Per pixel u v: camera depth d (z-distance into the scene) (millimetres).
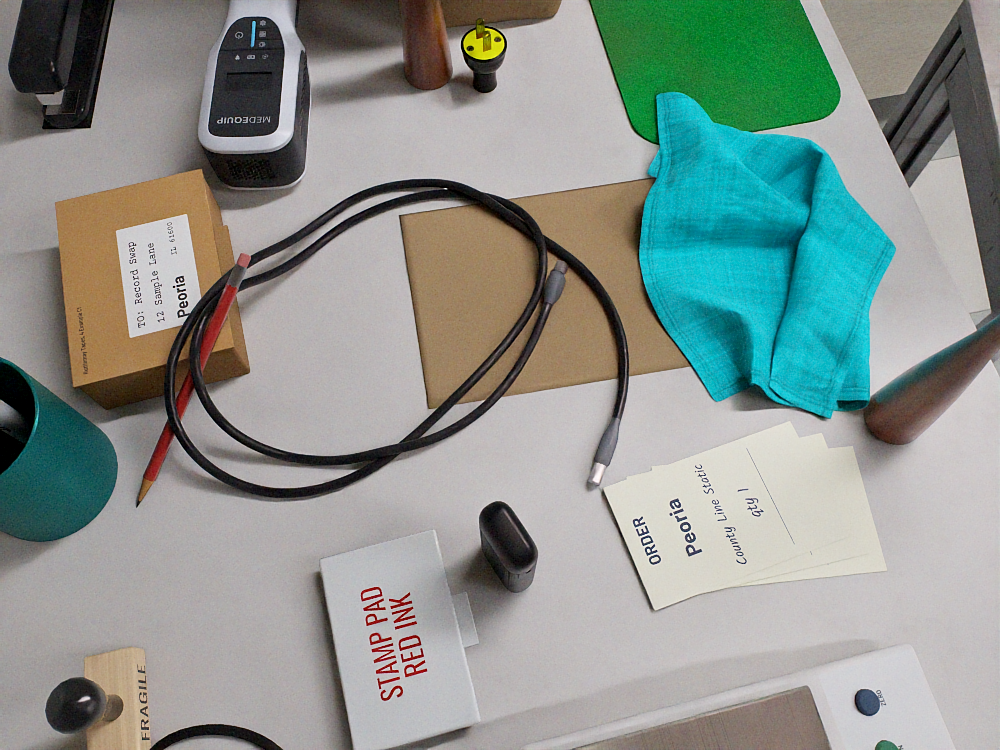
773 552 505
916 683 460
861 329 540
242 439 518
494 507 434
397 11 677
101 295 530
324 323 570
